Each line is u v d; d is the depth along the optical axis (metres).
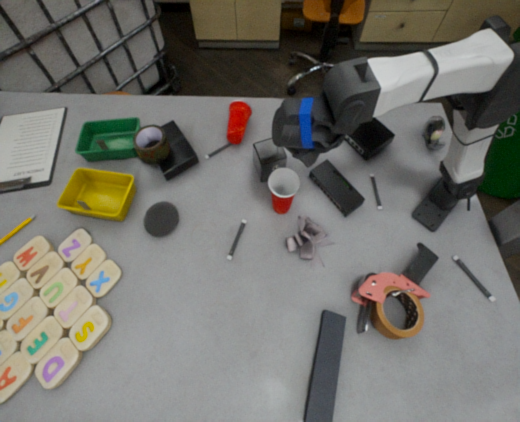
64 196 0.750
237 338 0.613
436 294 0.644
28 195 0.810
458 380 0.565
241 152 0.860
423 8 2.058
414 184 0.788
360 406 0.549
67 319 0.626
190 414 0.551
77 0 1.365
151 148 0.762
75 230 0.751
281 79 2.243
